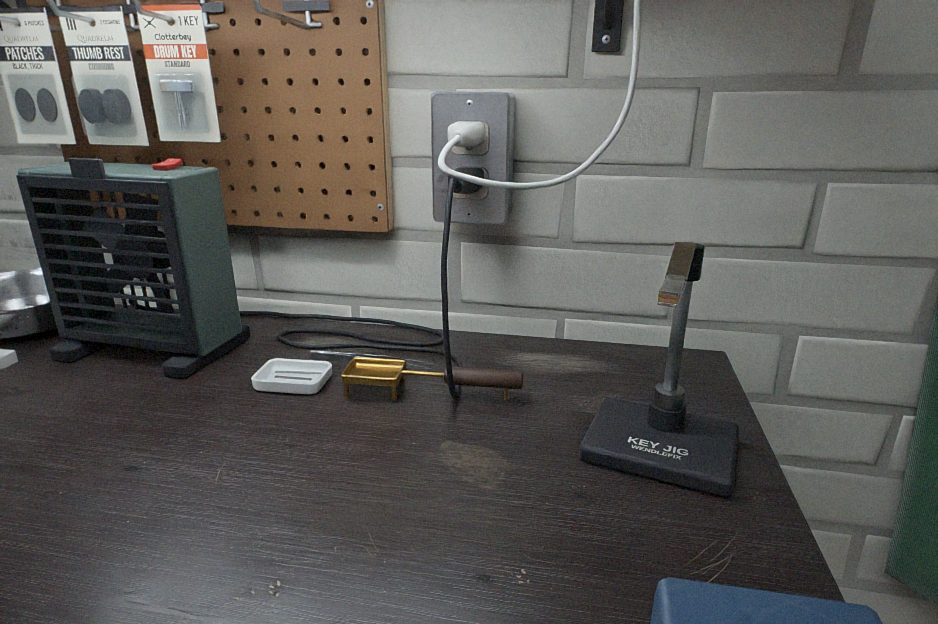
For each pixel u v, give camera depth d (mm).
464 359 573
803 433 623
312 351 568
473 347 599
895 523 605
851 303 568
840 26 491
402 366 509
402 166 602
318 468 412
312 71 558
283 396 505
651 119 541
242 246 666
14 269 736
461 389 518
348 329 641
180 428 459
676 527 359
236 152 601
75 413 479
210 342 549
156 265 558
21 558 334
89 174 498
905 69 493
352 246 642
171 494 386
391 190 604
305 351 589
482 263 620
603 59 531
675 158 550
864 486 631
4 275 681
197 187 513
